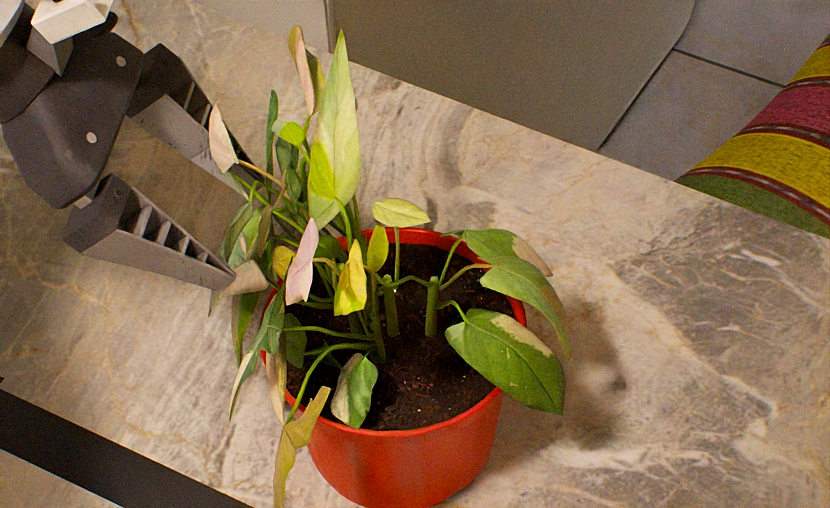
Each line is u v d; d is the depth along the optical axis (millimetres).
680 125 2464
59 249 1276
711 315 1219
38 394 1199
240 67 1383
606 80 2349
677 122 2468
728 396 1177
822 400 1173
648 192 1289
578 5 2159
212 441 1170
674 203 1282
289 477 1151
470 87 1970
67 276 1261
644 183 1294
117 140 1340
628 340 1208
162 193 1306
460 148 1322
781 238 1258
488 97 2025
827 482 1135
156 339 1223
